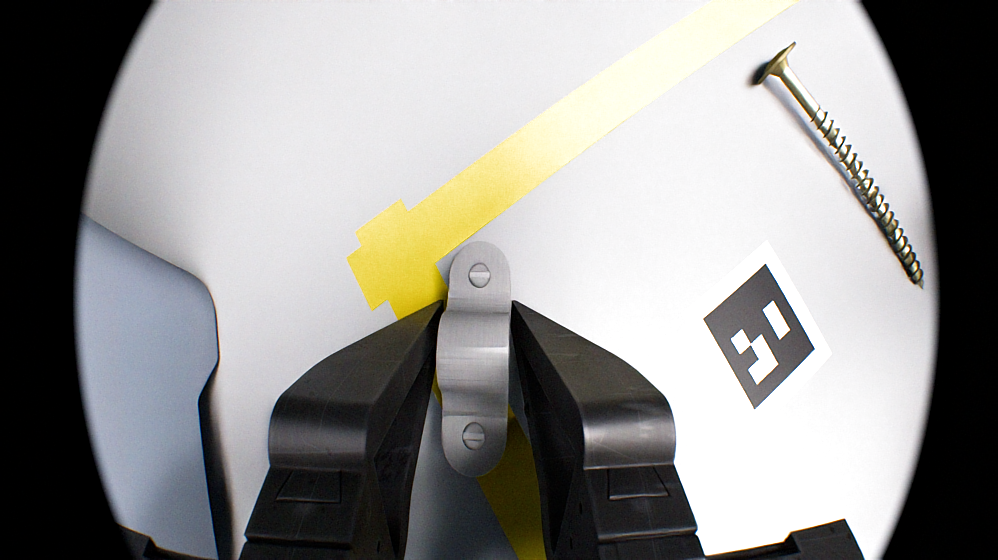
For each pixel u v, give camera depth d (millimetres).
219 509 142
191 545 112
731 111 166
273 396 149
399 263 157
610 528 64
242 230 161
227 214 163
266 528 59
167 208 164
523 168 163
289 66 175
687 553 62
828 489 138
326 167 165
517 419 146
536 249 157
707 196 159
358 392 75
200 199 164
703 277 154
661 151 163
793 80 155
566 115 167
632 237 157
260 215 162
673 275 154
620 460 73
